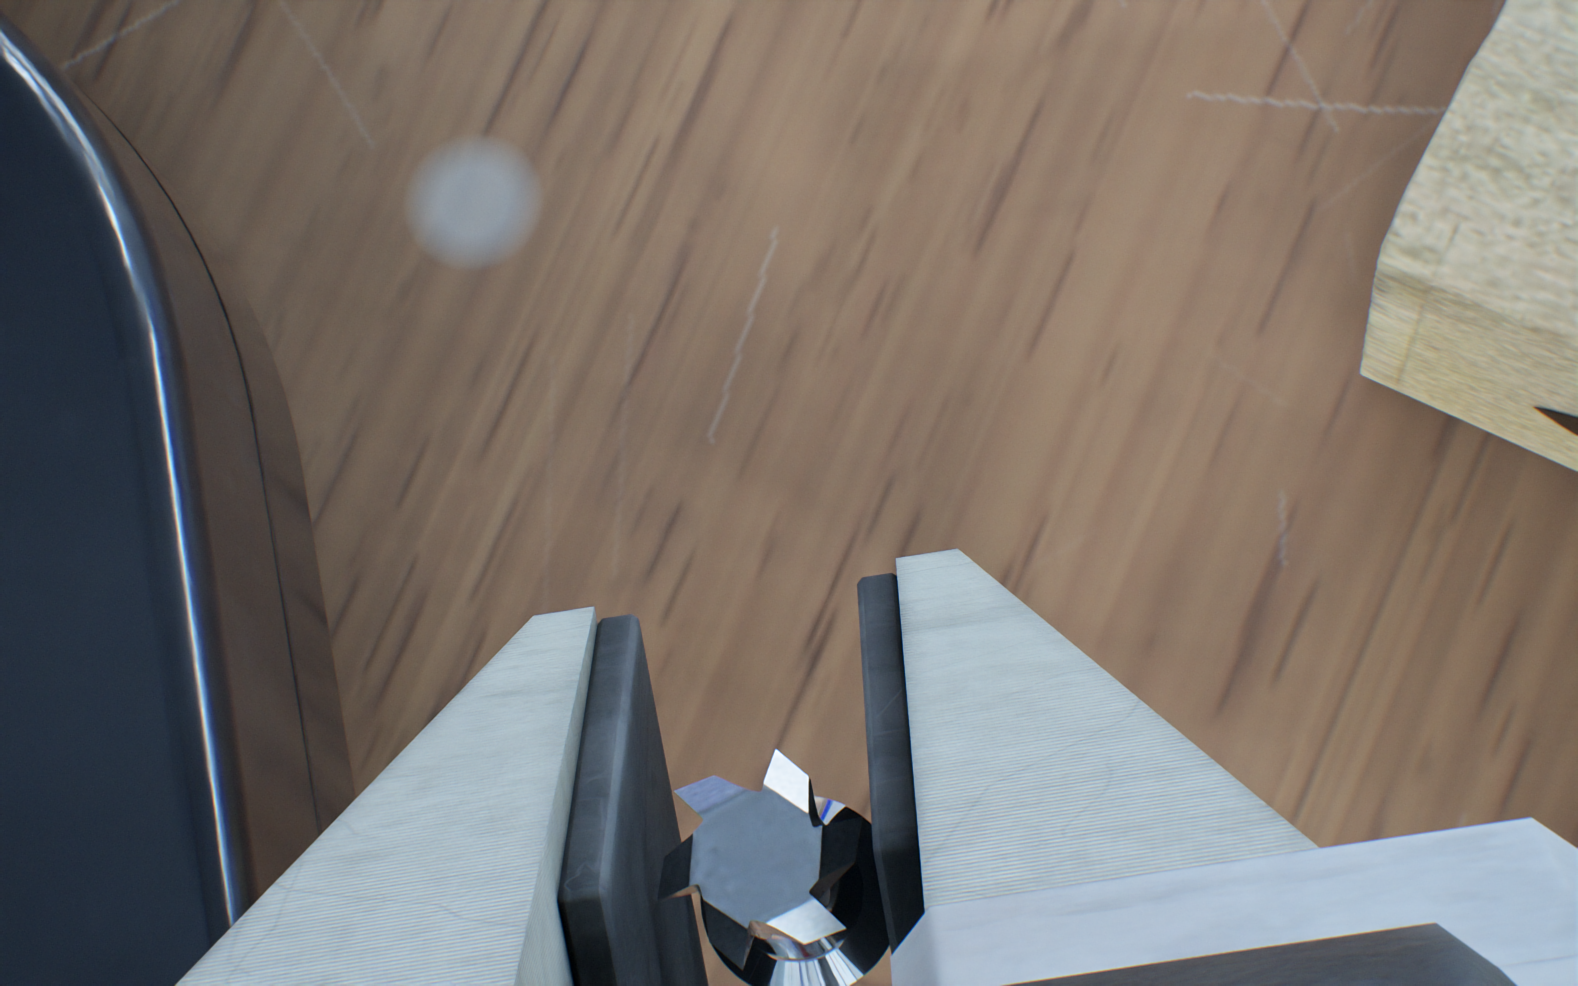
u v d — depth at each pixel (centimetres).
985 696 14.6
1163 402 21.9
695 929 17.2
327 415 22.5
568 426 22.3
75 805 18.9
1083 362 22.0
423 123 22.8
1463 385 20.5
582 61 22.8
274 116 23.0
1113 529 21.7
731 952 15.2
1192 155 22.2
